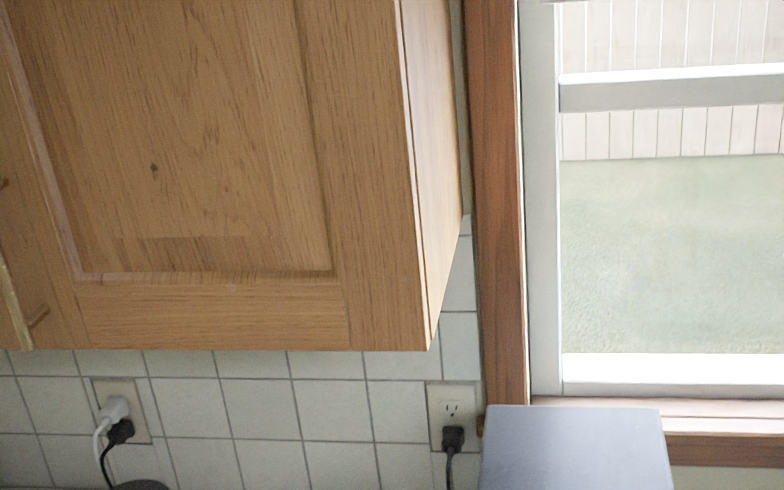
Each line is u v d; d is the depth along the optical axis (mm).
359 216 681
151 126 675
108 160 695
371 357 1124
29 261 753
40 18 650
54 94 679
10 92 680
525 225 1058
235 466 1252
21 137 697
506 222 994
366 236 689
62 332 784
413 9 669
